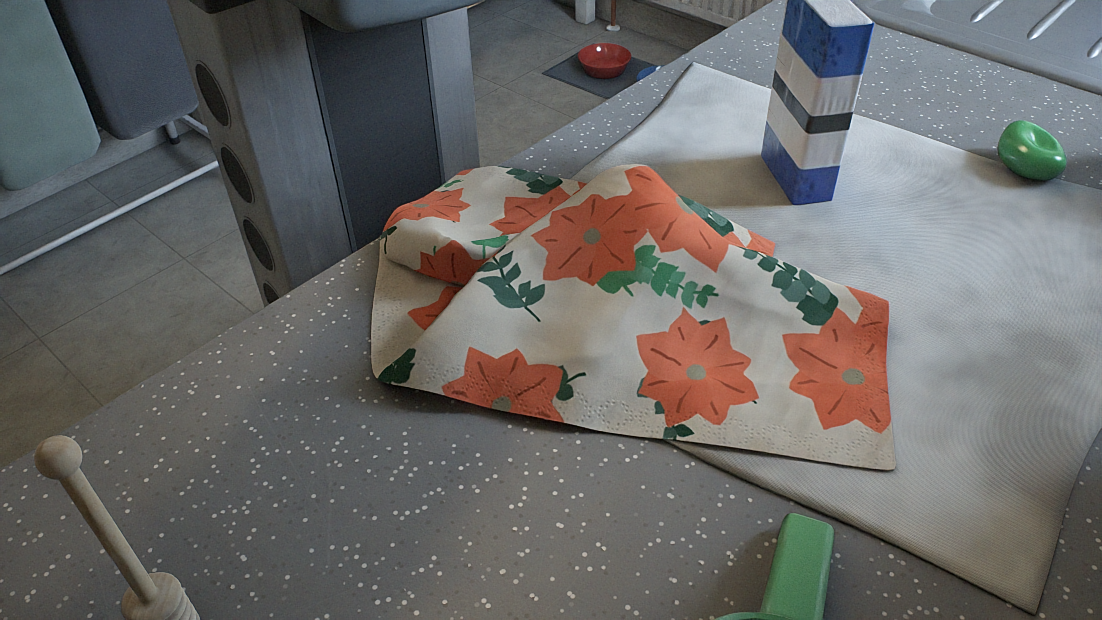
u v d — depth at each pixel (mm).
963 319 430
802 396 393
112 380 1663
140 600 298
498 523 351
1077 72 608
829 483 360
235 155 867
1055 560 333
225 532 350
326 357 421
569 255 420
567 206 438
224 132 862
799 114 475
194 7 758
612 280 406
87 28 1670
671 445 378
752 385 394
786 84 486
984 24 680
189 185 2138
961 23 681
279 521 354
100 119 1834
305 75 825
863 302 421
